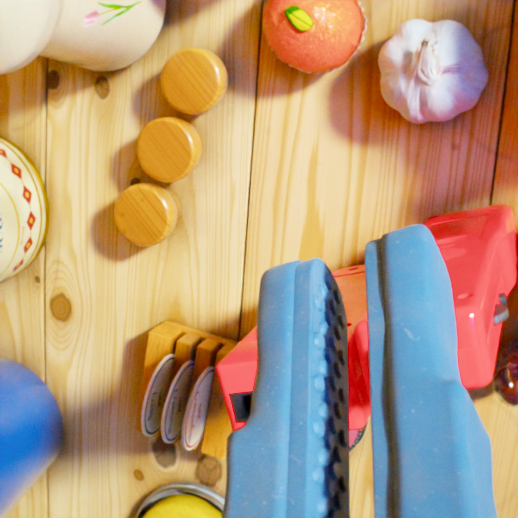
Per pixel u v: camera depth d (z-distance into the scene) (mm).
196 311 499
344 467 139
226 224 480
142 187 461
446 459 114
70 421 548
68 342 533
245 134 463
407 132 436
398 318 135
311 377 136
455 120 427
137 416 502
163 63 468
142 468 539
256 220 474
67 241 515
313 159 455
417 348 129
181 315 503
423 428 119
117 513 555
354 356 317
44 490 570
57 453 553
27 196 493
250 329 491
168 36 463
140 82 475
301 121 452
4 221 470
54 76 491
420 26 393
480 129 424
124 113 482
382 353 132
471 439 119
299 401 133
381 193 448
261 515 121
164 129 448
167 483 535
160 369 469
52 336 535
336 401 144
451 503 109
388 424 123
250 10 446
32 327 539
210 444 490
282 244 472
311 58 406
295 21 395
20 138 508
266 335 146
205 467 524
